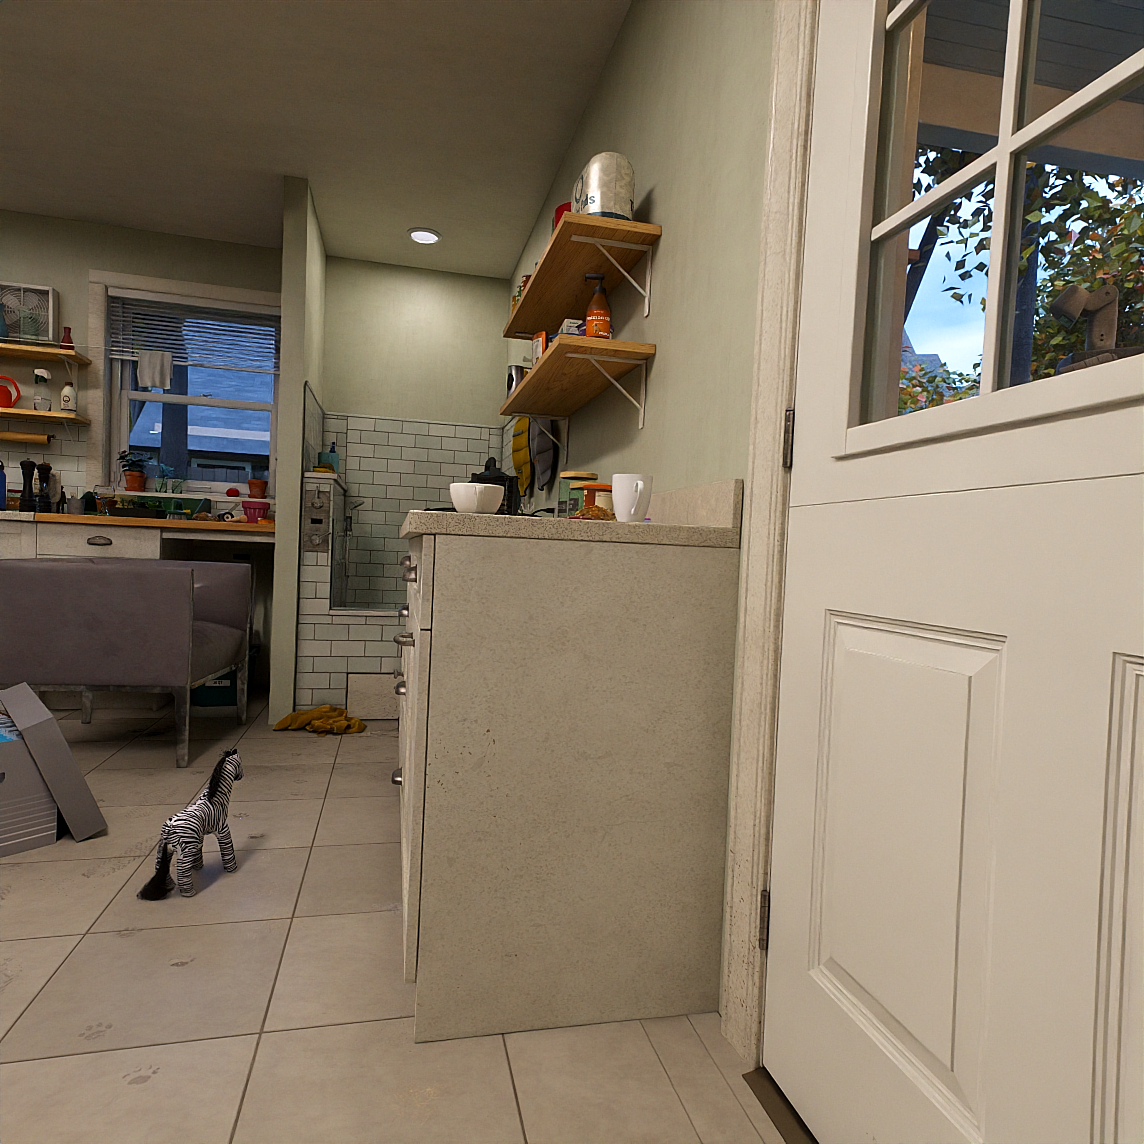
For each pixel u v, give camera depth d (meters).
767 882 1.258
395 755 3.025
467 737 1.295
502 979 1.325
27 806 2.004
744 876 1.304
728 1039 1.338
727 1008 1.346
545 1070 1.243
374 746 3.145
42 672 2.678
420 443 4.414
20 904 1.729
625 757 1.361
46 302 3.967
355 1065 1.238
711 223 1.588
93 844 2.064
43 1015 1.343
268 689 4.241
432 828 1.287
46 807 2.040
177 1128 1.101
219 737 3.192
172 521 3.565
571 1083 1.216
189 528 3.617
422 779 1.282
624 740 1.359
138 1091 1.169
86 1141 1.075
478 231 3.851
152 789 2.517
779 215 1.270
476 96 2.718
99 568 2.694
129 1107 1.138
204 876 1.892
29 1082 1.184
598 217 1.849
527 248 3.923
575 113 2.792
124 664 2.707
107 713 3.539
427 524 1.264
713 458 1.530
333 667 3.549
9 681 2.671
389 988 1.449
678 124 1.806
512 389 2.739
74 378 4.011
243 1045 1.277
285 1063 1.237
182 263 4.111
